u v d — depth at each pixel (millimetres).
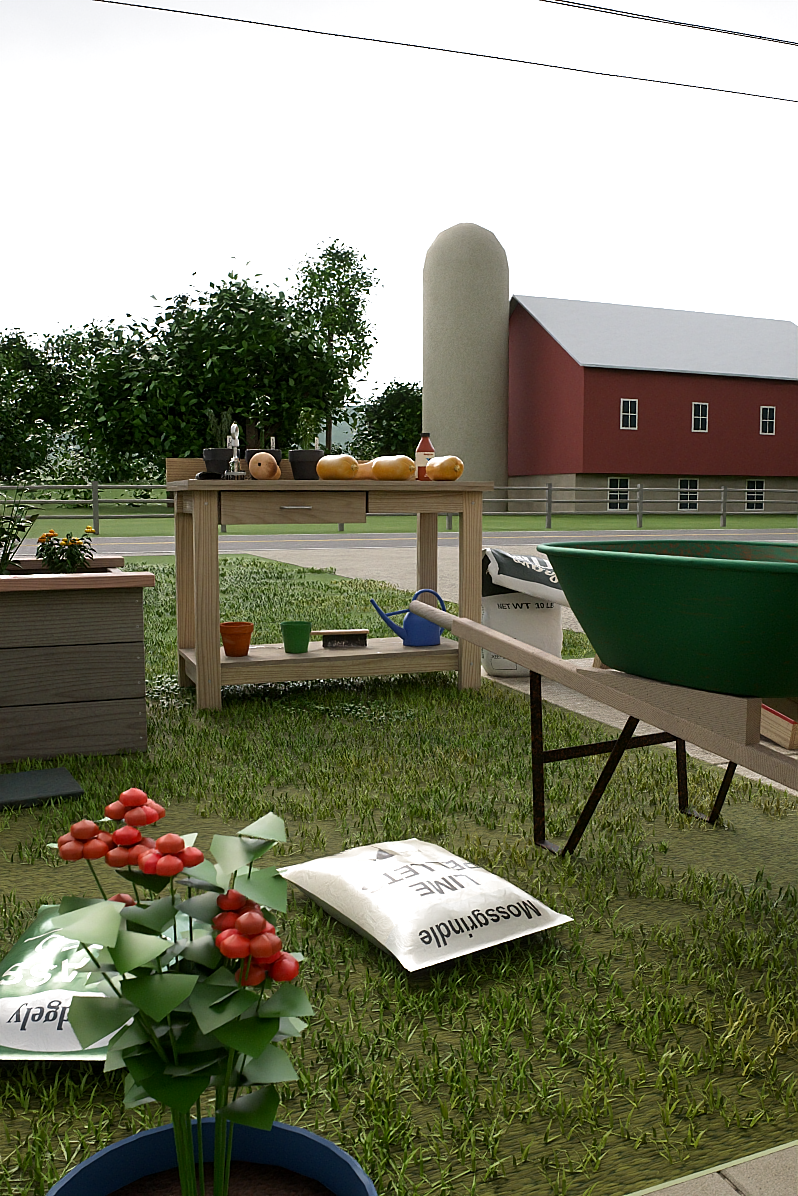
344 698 3905
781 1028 1438
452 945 1660
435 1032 1480
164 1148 858
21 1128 1235
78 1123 1249
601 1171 1160
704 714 1906
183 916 1663
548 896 1973
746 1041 1444
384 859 1910
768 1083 1335
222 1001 677
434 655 4094
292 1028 718
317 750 3145
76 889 2024
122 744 3101
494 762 2996
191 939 751
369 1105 1284
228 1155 730
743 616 1703
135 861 735
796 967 1675
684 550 2458
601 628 2077
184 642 4139
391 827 2412
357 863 1891
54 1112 1271
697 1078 1351
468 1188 1133
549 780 2786
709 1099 1301
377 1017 1524
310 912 1920
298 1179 848
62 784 2673
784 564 1565
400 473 3925
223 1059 711
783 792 2695
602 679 2113
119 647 3068
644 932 1821
